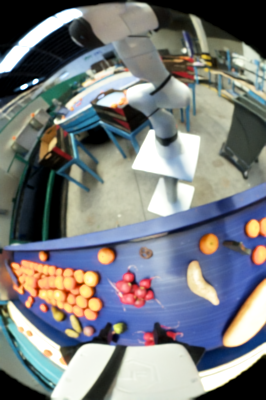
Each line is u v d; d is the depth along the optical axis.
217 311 0.179
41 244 0.398
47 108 1.625
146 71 0.173
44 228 1.358
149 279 0.310
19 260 0.670
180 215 0.234
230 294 0.182
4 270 0.605
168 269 0.299
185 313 0.224
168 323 0.230
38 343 0.235
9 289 0.558
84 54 7.239
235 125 0.611
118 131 1.034
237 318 0.106
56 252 0.495
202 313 0.200
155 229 0.247
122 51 0.112
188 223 0.222
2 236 0.757
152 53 0.110
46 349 0.192
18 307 0.450
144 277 0.318
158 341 0.072
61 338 0.284
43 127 1.555
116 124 0.951
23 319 0.339
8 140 0.894
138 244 0.360
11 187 0.854
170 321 0.231
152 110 0.341
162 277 0.298
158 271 0.308
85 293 0.326
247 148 0.645
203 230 0.290
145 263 0.332
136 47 0.093
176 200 1.220
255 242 0.193
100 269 0.383
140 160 0.640
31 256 0.591
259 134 0.392
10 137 0.918
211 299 0.193
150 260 0.329
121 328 0.247
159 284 0.293
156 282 0.299
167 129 0.403
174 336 0.182
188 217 0.225
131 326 0.267
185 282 0.265
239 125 0.562
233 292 0.180
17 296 0.596
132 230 0.268
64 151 1.046
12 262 0.726
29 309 0.493
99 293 0.353
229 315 0.148
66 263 0.452
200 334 0.163
